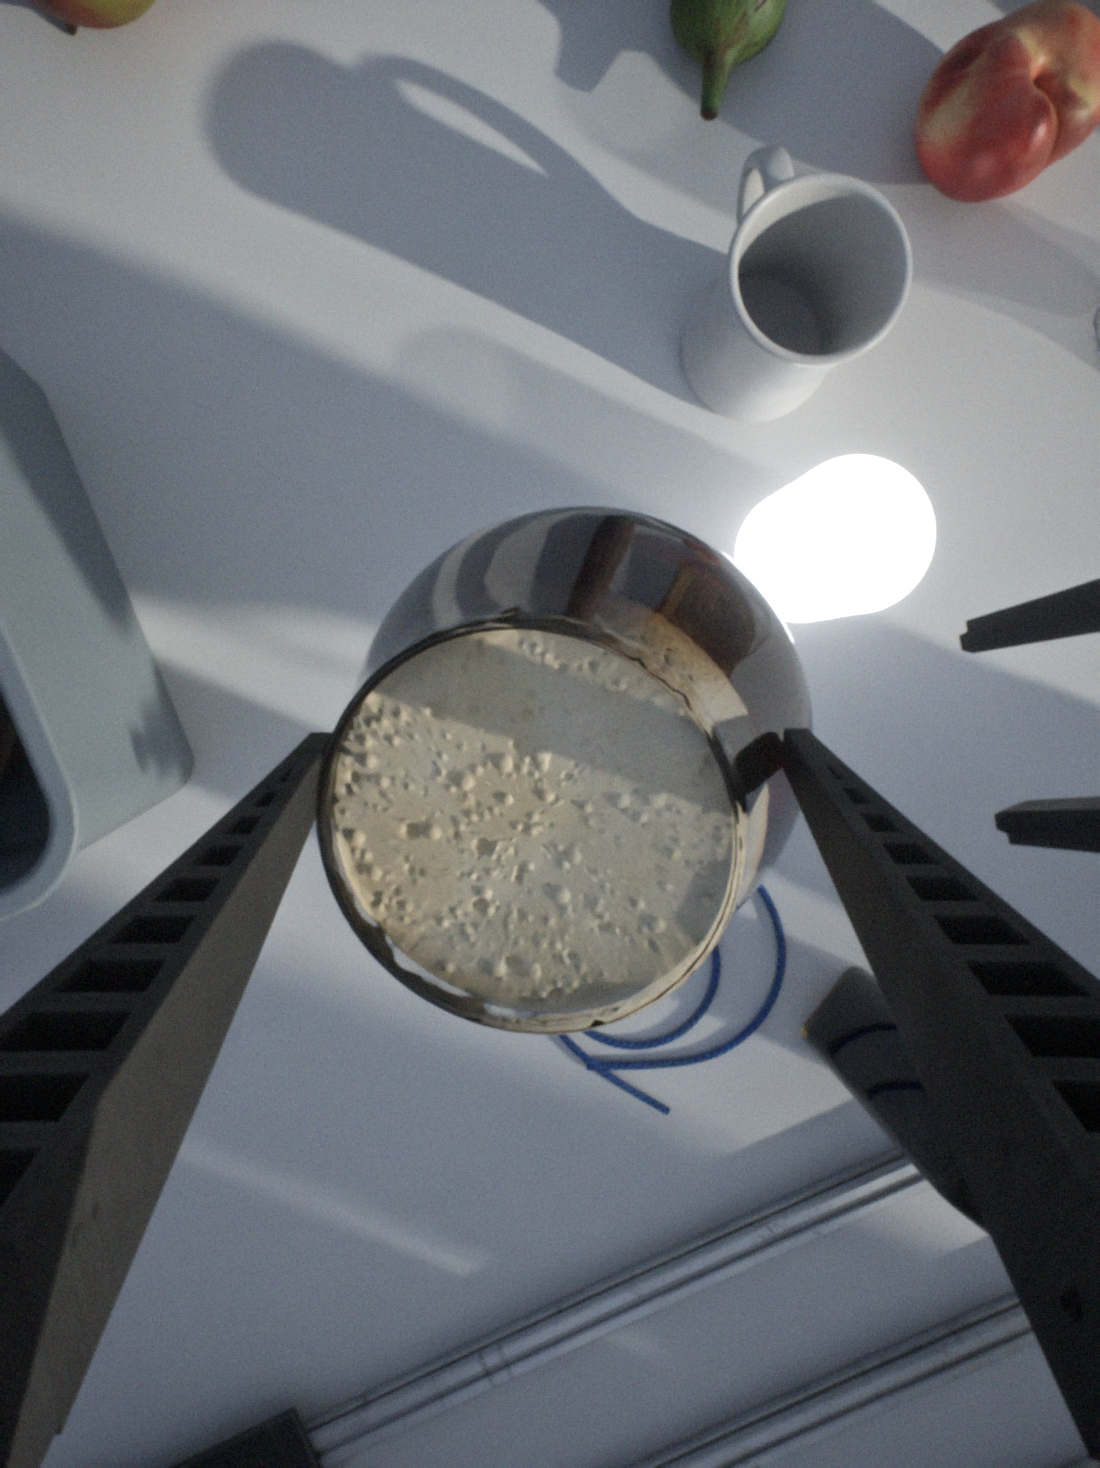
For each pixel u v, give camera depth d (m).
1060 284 0.616
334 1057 0.627
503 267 0.606
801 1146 0.639
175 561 0.609
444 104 0.600
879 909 0.124
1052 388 0.619
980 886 0.121
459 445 0.610
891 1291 0.645
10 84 0.593
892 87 0.608
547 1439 0.643
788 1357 0.645
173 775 0.553
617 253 0.607
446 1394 0.621
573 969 0.169
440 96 0.600
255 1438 0.610
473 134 0.601
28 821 0.610
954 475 0.620
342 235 0.602
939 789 0.630
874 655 0.624
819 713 0.625
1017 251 0.615
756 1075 0.635
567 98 0.602
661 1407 0.644
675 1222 0.639
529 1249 0.637
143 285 0.600
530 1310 0.638
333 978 0.624
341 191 0.601
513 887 0.167
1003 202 0.613
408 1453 0.640
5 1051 0.098
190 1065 0.109
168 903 0.121
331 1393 0.637
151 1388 0.633
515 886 0.167
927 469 0.620
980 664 0.627
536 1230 0.636
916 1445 0.650
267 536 0.609
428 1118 0.630
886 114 0.608
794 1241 0.620
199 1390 0.634
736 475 0.616
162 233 0.599
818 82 0.606
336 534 0.611
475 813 0.165
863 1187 0.620
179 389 0.604
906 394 0.617
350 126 0.599
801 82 0.606
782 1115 0.637
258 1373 0.635
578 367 0.610
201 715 0.614
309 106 0.598
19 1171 0.085
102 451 0.604
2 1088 0.093
